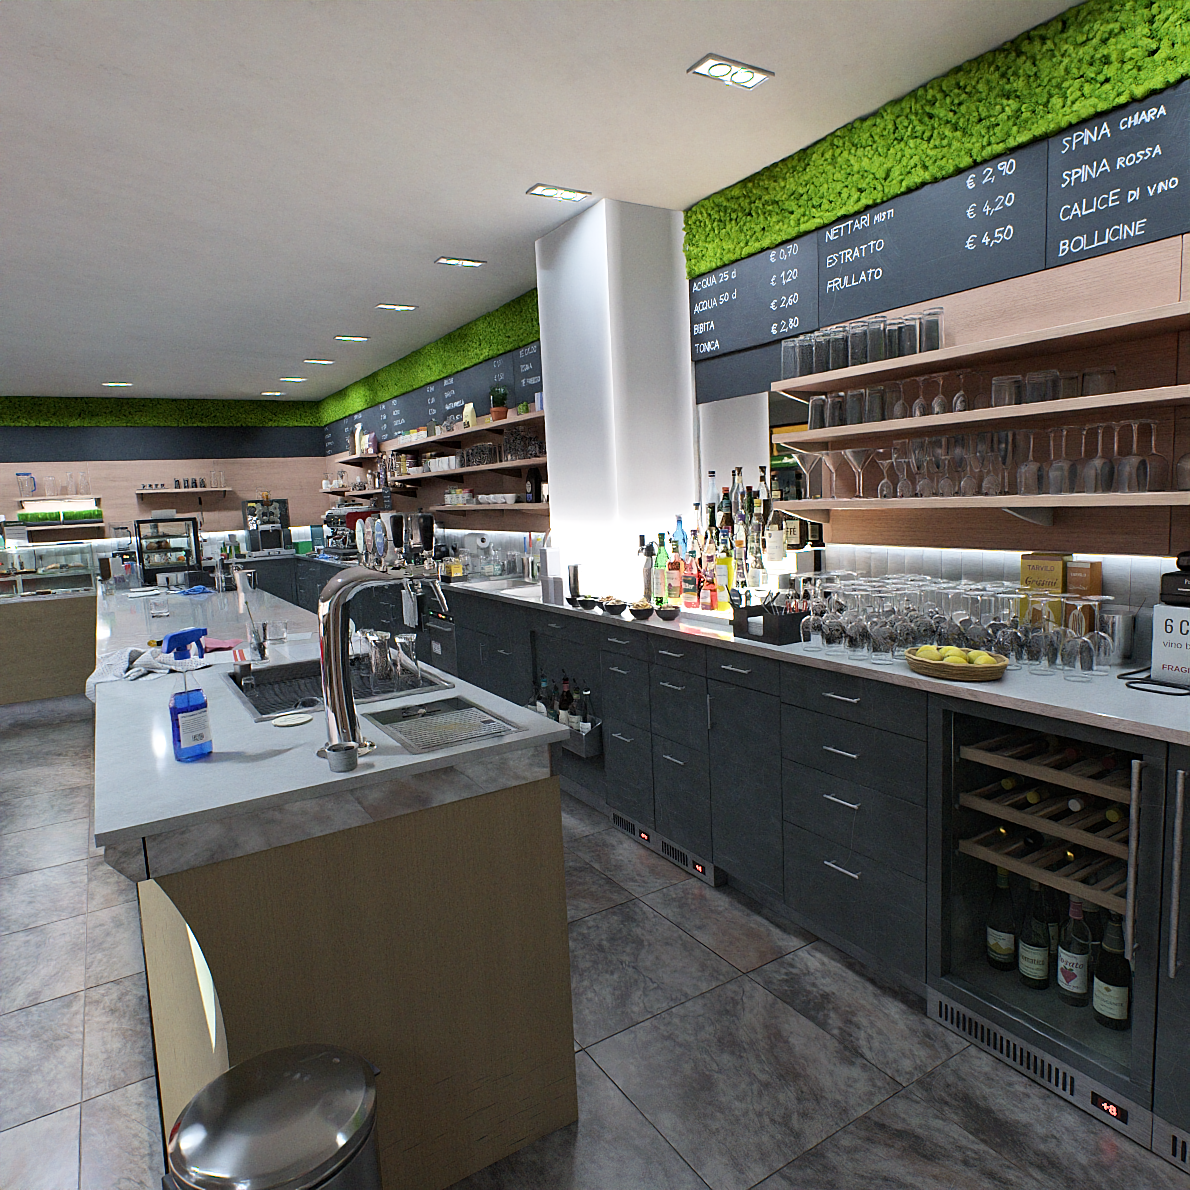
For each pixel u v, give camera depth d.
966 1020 2.197
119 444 8.688
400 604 6.053
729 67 2.414
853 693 2.406
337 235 3.777
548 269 3.923
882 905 2.399
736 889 3.092
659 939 2.775
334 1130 1.170
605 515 3.723
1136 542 2.237
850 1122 1.945
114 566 6.694
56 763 5.102
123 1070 2.252
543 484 4.733
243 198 3.271
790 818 2.696
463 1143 1.829
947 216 2.604
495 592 4.608
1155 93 2.080
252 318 5.343
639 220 3.560
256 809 1.525
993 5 2.177
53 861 3.646
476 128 2.753
